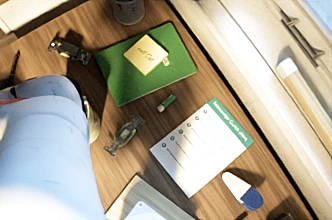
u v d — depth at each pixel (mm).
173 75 739
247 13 581
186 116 726
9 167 168
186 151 702
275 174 691
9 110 270
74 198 167
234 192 655
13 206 152
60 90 353
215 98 735
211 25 653
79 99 386
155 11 799
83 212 168
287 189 682
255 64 553
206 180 685
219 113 726
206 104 731
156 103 734
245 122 722
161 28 773
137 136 713
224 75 777
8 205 151
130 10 728
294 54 559
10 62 762
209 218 666
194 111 729
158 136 713
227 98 737
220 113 726
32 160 174
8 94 352
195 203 675
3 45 1604
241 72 645
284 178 688
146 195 670
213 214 668
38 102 274
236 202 675
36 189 158
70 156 196
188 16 781
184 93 740
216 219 665
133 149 705
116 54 754
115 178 688
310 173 587
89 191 181
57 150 194
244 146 705
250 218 665
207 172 690
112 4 805
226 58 712
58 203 159
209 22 654
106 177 689
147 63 735
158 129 718
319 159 508
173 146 705
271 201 675
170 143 707
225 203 674
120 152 704
